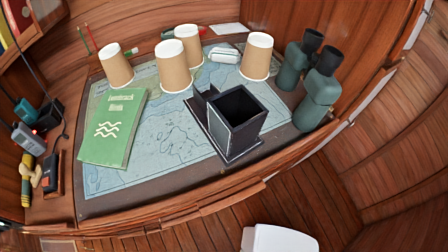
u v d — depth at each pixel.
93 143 0.263
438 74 0.230
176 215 0.357
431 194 0.273
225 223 0.905
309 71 0.262
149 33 0.550
